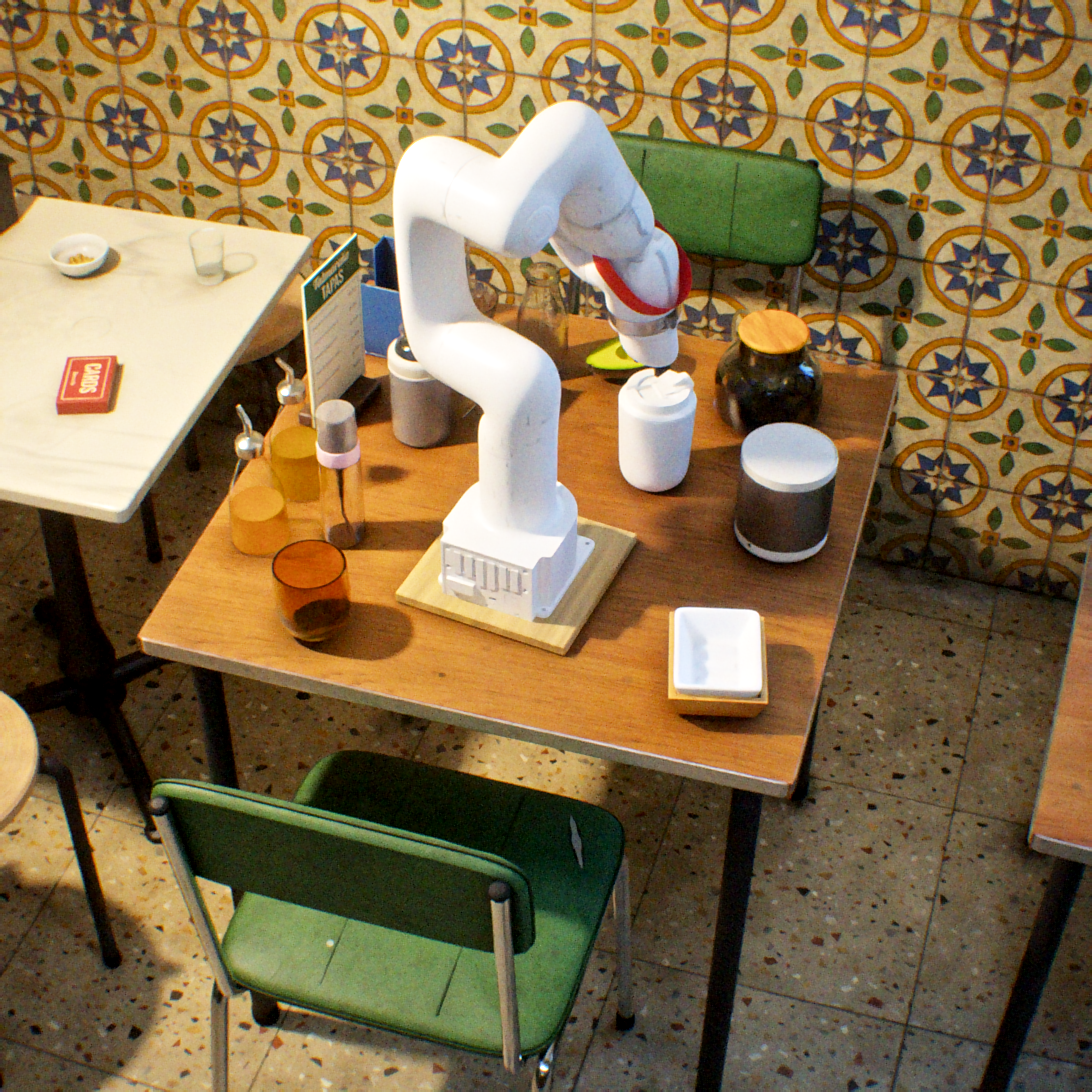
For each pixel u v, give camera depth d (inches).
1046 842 69.72
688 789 109.93
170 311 95.04
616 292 75.64
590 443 86.91
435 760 111.47
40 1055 95.56
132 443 87.03
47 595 121.70
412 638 77.34
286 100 115.30
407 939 80.02
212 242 99.87
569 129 67.10
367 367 91.16
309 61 112.92
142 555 124.67
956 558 122.64
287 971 78.97
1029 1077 95.05
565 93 109.10
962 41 99.29
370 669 75.99
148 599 121.51
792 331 85.47
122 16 114.73
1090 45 97.05
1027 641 119.24
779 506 78.47
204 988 99.05
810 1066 95.74
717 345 92.75
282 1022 97.54
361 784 86.64
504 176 66.85
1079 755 72.68
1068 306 107.88
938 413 115.69
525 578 75.87
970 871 105.34
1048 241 105.55
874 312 112.40
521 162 66.86
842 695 115.64
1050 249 105.85
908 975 100.02
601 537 81.23
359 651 76.75
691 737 73.38
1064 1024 97.49
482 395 73.01
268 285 96.79
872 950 101.28
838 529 82.59
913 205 106.84
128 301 95.72
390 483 84.67
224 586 79.55
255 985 78.79
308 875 69.32
